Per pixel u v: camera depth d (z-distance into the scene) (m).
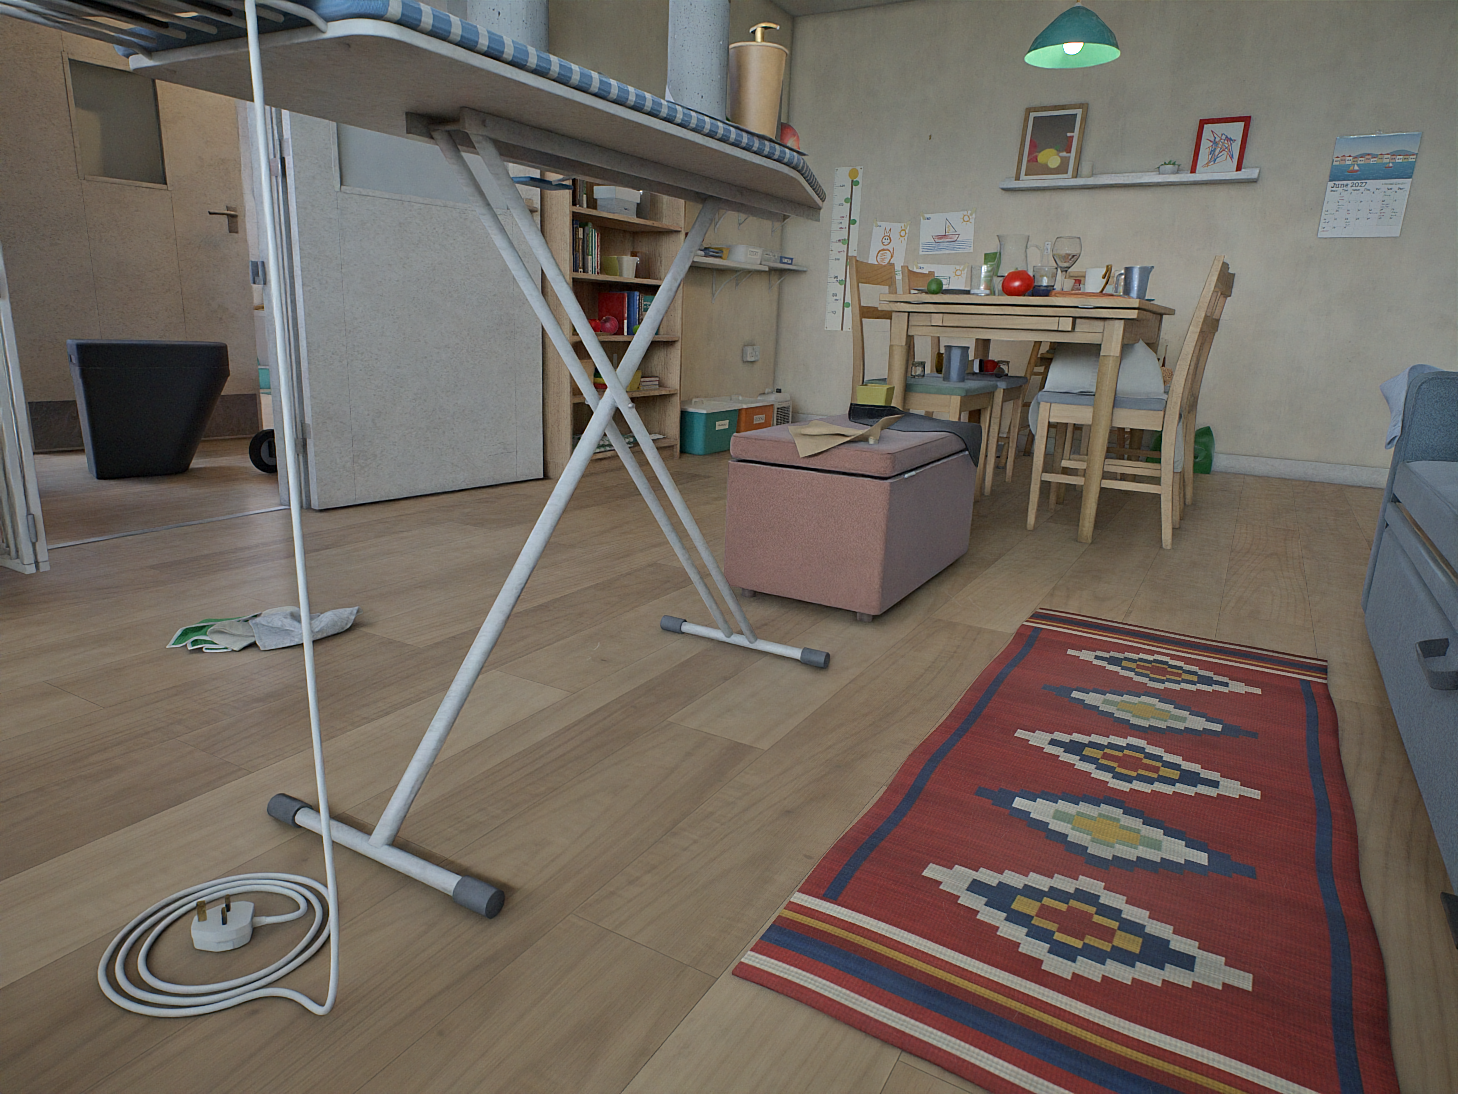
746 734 1.483
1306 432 4.336
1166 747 1.487
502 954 0.959
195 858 1.103
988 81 4.740
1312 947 1.017
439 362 3.153
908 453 2.010
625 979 0.930
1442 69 3.862
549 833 1.182
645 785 1.311
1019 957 0.979
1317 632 2.120
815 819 1.240
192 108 3.919
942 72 4.844
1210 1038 0.880
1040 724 1.553
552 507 1.277
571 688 1.635
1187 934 1.029
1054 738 1.502
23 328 3.599
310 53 0.803
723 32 1.188
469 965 0.942
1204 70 4.270
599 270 3.719
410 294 3.021
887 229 5.145
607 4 3.831
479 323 3.252
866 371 5.365
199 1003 0.875
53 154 3.577
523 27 0.896
